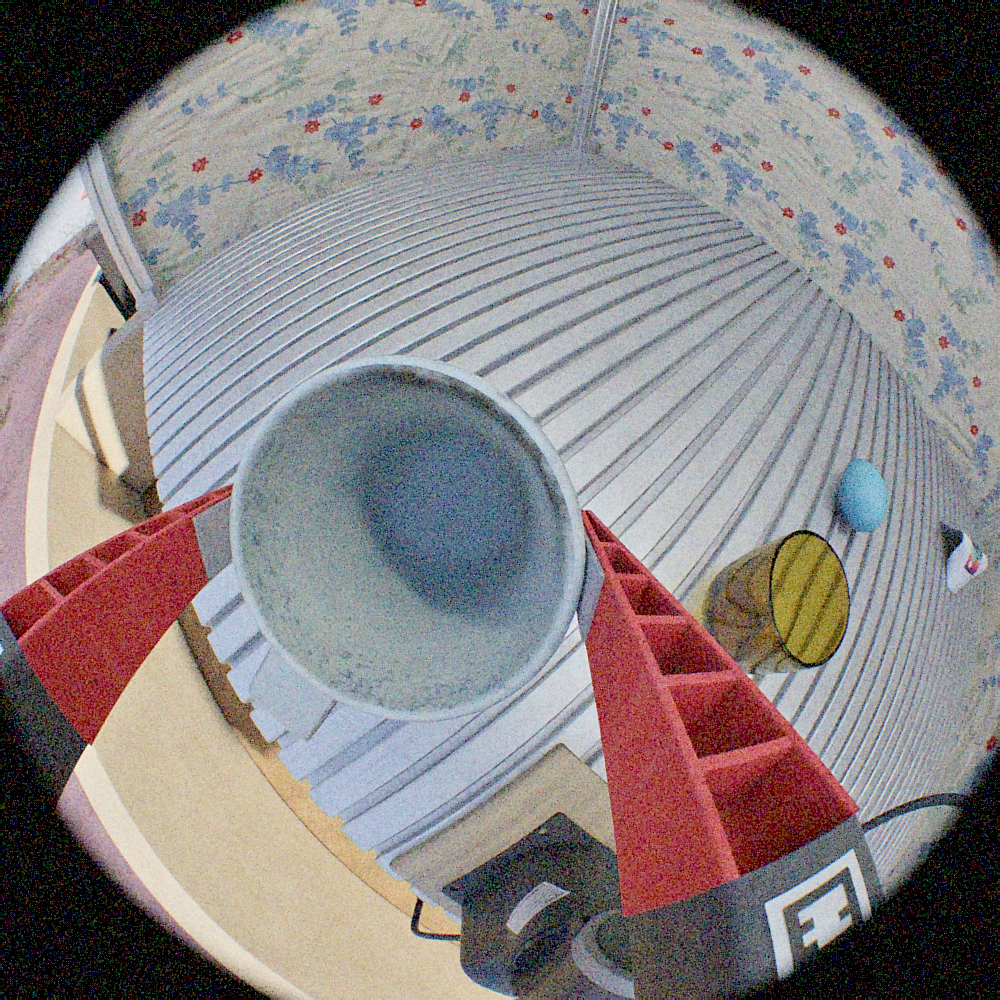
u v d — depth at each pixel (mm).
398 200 431
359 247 365
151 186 182
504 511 167
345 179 452
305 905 380
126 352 659
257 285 335
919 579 252
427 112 408
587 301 341
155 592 52
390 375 76
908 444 348
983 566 198
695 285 387
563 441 270
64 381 561
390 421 120
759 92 239
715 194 542
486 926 93
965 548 221
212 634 191
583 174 552
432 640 118
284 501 98
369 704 85
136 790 268
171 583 57
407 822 161
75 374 651
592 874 113
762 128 318
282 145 306
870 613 233
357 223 396
